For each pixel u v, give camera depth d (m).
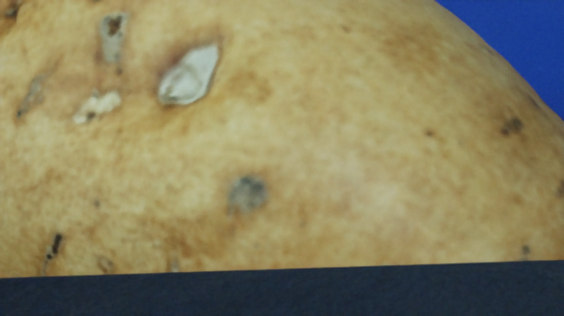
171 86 0.120
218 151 0.114
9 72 0.125
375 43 0.118
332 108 0.114
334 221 0.111
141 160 0.117
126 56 0.120
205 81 0.119
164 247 0.116
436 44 0.121
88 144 0.120
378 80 0.116
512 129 0.118
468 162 0.114
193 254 0.115
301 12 0.119
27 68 0.125
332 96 0.114
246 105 0.115
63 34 0.124
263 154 0.113
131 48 0.120
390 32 0.120
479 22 0.207
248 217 0.112
